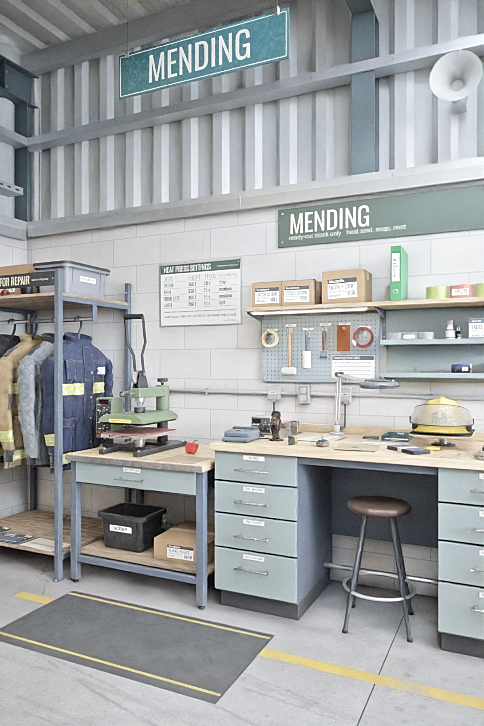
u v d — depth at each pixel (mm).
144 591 3288
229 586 3015
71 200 4572
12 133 4432
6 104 4534
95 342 4248
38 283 3511
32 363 3638
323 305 3209
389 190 3278
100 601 3135
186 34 4070
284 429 3269
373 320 3333
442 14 3323
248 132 3860
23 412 3634
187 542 3232
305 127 3721
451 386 3170
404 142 3416
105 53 4344
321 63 3639
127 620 2904
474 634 2497
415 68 3372
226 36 2840
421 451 2634
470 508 2504
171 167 4165
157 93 4177
